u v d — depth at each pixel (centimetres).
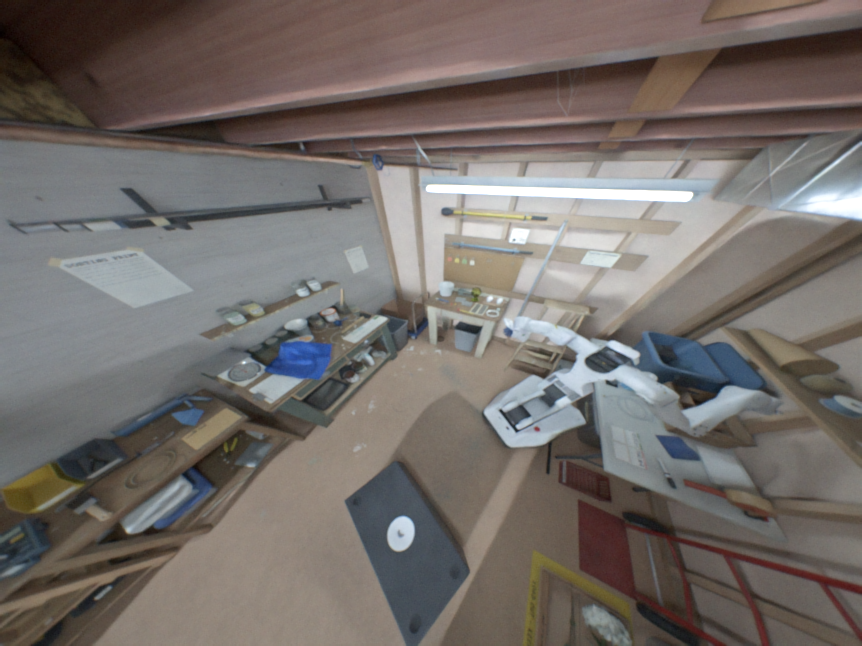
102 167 71.1
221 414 107.9
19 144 59.5
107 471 86.9
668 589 103.8
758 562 70.0
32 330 71.8
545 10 22.9
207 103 47.9
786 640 73.8
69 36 48.9
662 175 106.7
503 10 23.9
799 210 53.9
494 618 96.3
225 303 116.4
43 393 78.4
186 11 36.1
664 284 137.7
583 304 181.3
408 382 207.0
